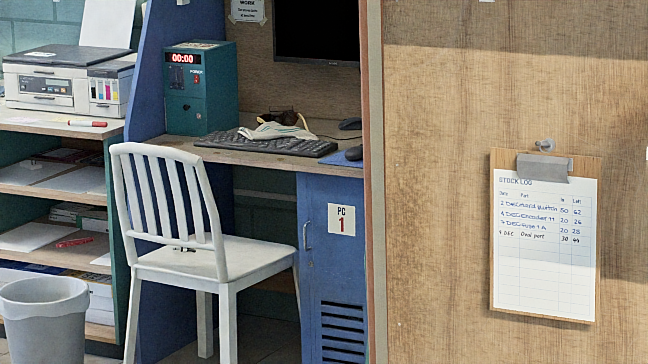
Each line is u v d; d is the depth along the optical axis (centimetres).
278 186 546.3
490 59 217.8
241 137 494.6
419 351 234.0
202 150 489.0
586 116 213.1
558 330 222.4
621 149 211.8
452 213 226.1
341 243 471.1
